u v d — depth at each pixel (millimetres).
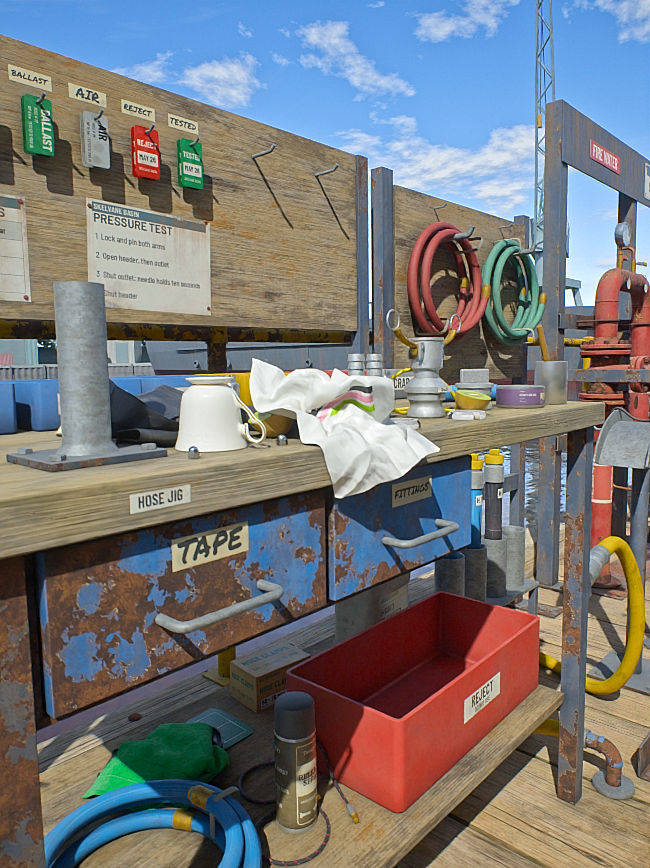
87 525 505
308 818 986
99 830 960
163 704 1551
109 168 1160
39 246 1077
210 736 1174
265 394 778
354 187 1651
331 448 704
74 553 513
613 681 1735
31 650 507
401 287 1831
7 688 486
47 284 1091
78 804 1053
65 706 515
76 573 516
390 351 1823
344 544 758
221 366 1590
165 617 568
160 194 1240
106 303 1171
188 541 593
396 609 1542
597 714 1747
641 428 1832
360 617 1480
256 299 1433
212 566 616
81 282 600
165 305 1262
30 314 1073
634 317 2968
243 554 644
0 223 1029
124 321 1200
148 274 1231
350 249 1654
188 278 1298
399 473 743
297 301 1526
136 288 1214
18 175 1045
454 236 1878
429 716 1062
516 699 1322
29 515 471
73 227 1118
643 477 1878
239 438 696
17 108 1038
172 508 563
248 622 655
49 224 1087
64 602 510
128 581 551
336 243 1614
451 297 2026
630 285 2739
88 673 528
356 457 716
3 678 483
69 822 913
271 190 1446
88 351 608
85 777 1122
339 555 753
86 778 1119
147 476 543
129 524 532
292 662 1375
